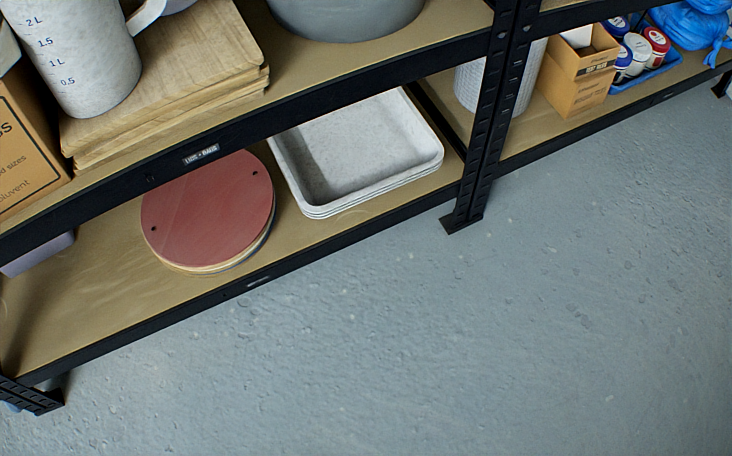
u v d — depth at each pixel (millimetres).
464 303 1099
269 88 629
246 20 693
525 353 1042
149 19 526
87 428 989
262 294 1126
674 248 1130
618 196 1202
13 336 881
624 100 1089
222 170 974
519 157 1027
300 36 666
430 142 969
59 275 940
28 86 512
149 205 947
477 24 673
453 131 1055
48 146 526
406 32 667
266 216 926
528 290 1105
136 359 1064
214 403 1019
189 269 899
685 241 1137
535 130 1051
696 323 1038
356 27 632
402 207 979
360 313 1099
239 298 1123
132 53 541
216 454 970
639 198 1197
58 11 411
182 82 562
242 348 1072
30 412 1000
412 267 1141
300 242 954
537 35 719
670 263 1113
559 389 1001
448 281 1123
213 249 901
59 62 462
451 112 1077
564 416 974
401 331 1078
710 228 1149
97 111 542
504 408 992
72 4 417
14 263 907
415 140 1008
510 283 1114
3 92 430
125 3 648
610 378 1002
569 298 1091
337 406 1012
